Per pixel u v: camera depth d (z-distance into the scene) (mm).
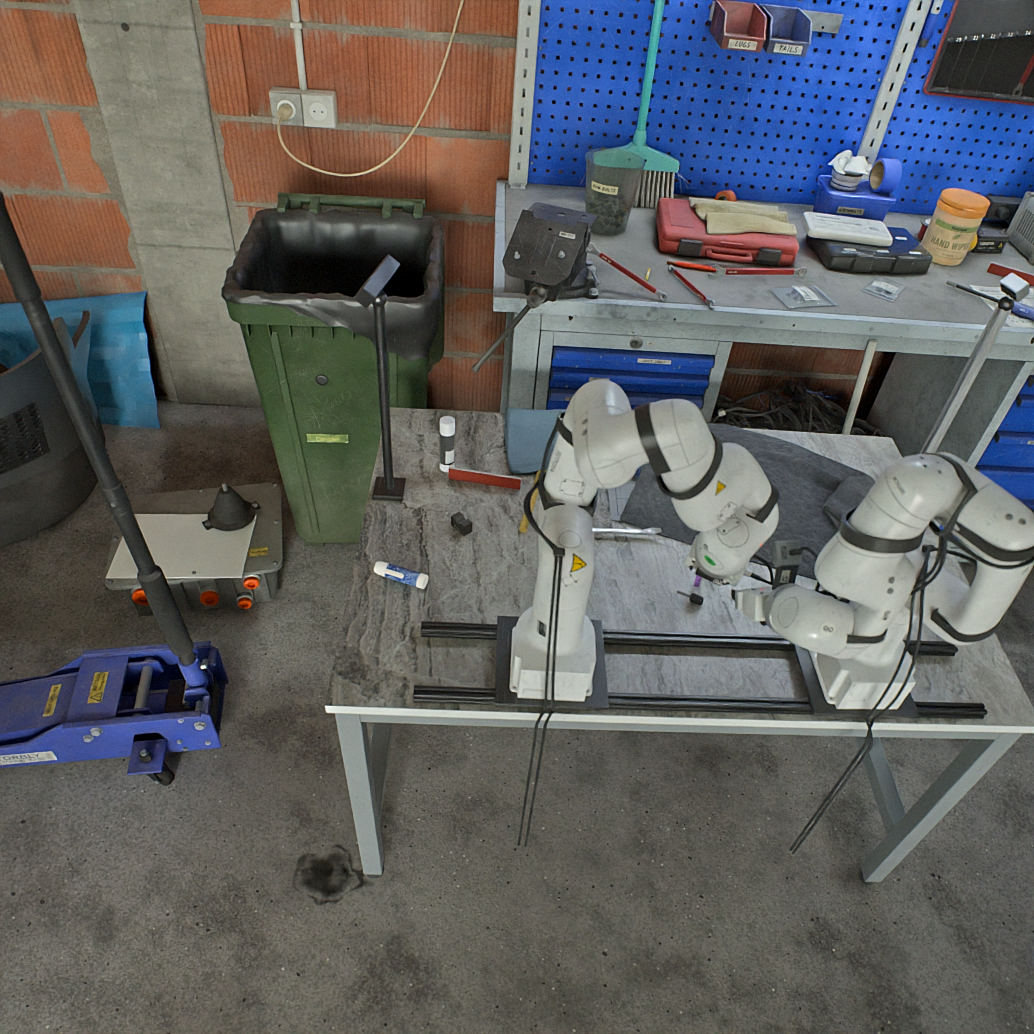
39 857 1706
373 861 1679
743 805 1941
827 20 2064
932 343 1993
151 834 1766
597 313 1884
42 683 1855
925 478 936
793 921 1748
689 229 2070
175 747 1867
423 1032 1535
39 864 1696
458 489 1635
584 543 1125
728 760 2027
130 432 2750
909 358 2611
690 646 1387
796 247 2058
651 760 2010
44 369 2132
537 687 1236
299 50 2103
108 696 1801
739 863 1834
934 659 1416
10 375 2051
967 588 1117
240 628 2194
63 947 1584
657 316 1894
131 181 2327
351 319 1827
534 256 1692
